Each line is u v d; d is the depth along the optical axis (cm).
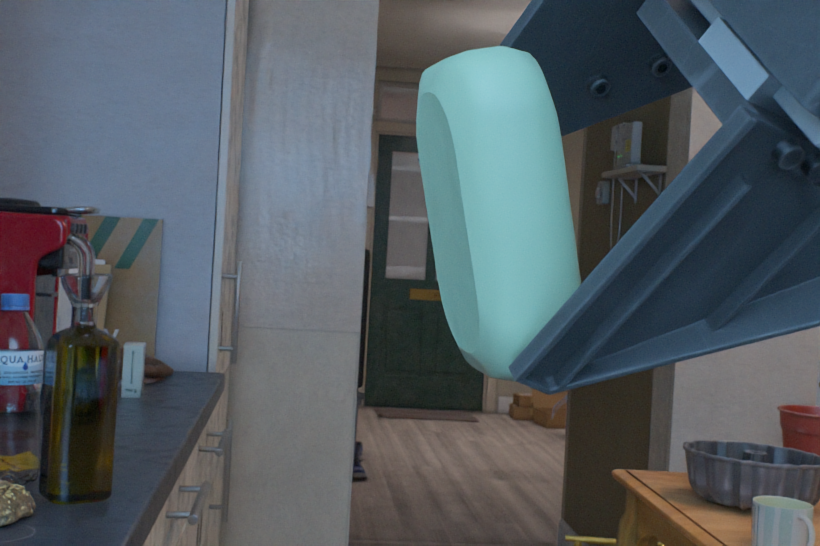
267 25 285.4
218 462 262.2
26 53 229.3
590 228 437.7
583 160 454.8
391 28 684.4
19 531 103.2
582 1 28.8
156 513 123.3
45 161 230.1
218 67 232.9
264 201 286.3
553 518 512.1
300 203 287.2
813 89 21.1
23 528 104.3
